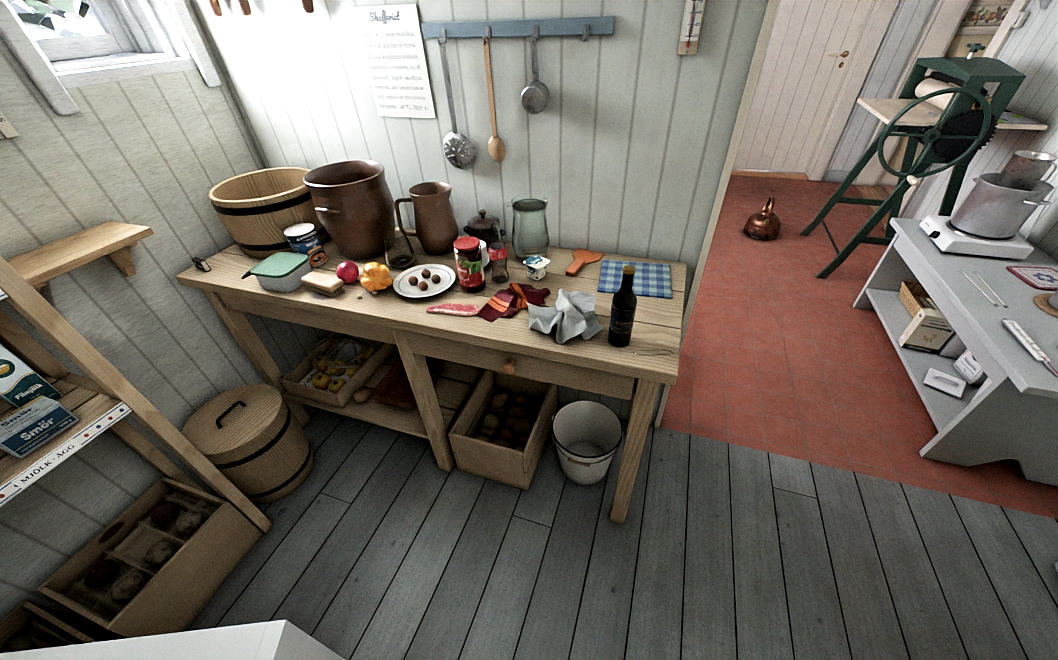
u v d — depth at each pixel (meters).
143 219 1.188
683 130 0.999
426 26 1.028
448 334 1.015
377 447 1.693
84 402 0.959
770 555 1.315
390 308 1.086
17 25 0.892
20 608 1.066
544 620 1.201
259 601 1.267
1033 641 1.121
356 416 1.547
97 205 1.087
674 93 0.957
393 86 1.158
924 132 1.936
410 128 1.227
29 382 0.917
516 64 1.025
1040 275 1.602
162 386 1.317
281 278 1.136
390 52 1.102
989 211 1.659
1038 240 1.792
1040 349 1.281
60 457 0.867
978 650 1.110
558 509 1.459
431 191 1.271
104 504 1.225
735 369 1.964
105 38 1.155
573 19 0.921
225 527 1.281
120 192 1.127
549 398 1.583
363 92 1.203
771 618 1.184
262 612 1.244
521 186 1.231
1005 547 1.308
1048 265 1.666
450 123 1.178
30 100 0.943
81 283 1.085
